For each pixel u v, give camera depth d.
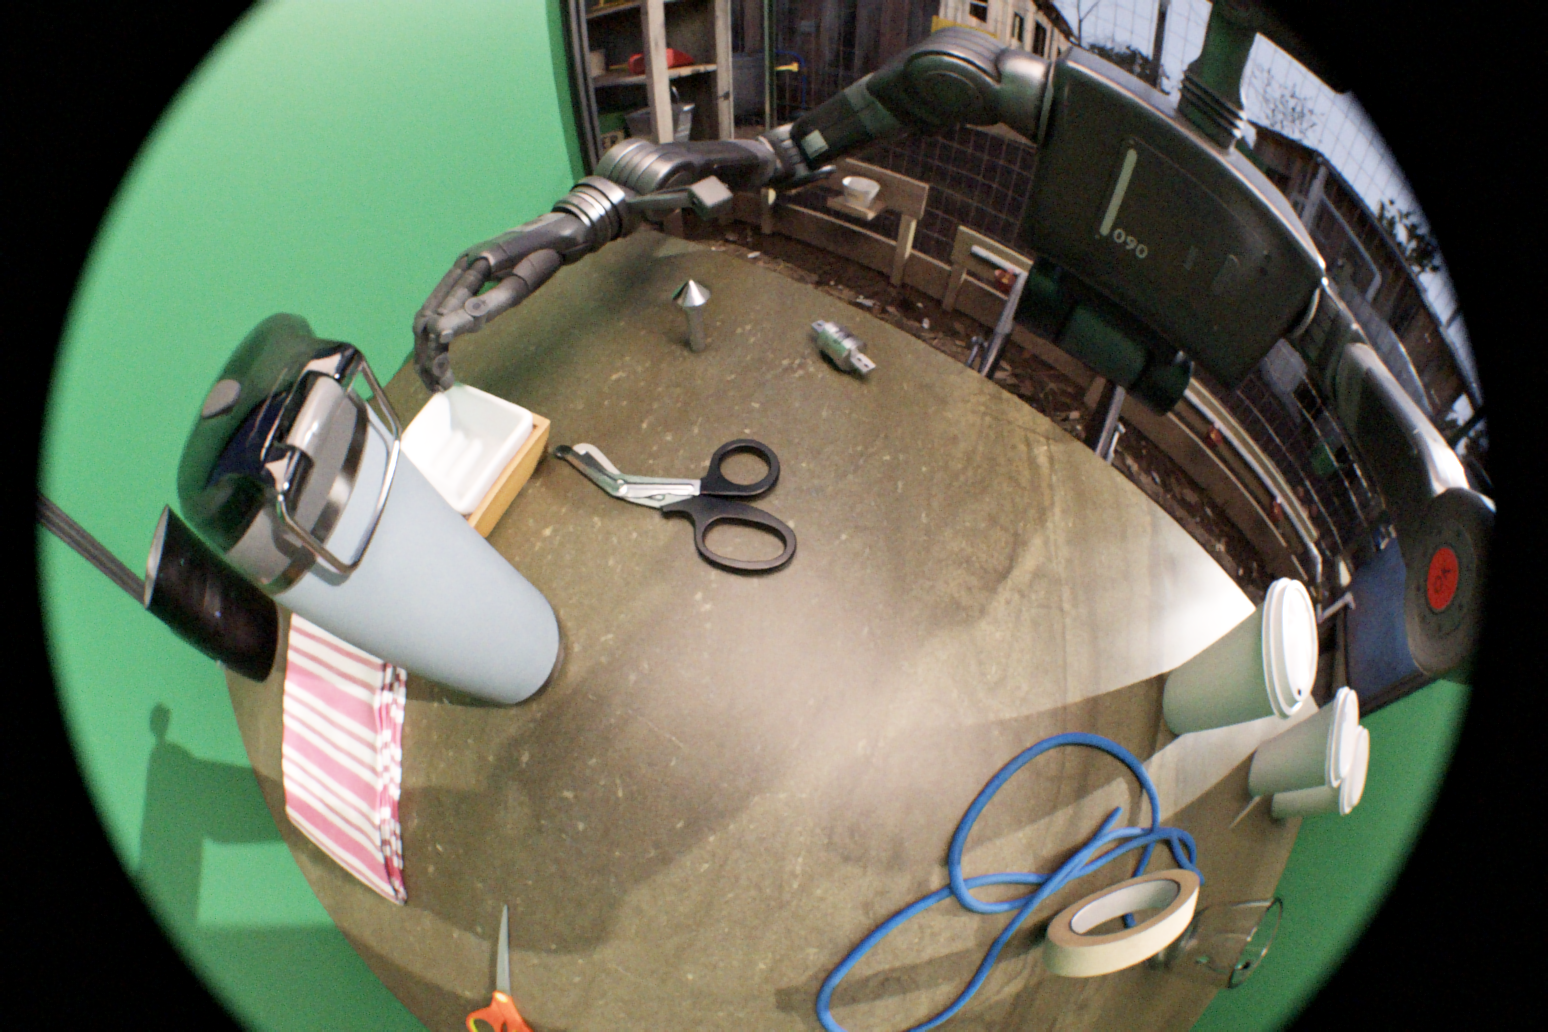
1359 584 0.425
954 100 0.257
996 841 0.223
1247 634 0.167
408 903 0.179
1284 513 0.876
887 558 0.312
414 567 0.138
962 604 0.296
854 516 0.325
